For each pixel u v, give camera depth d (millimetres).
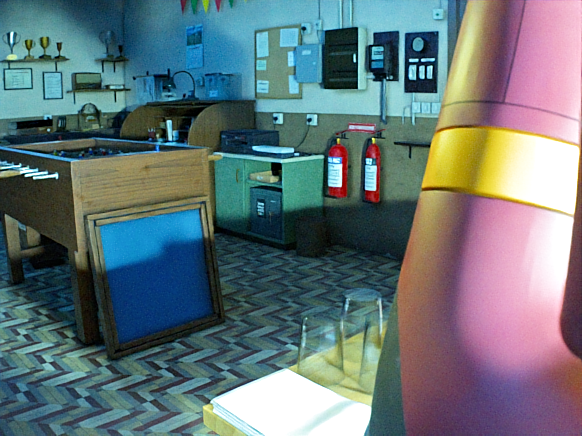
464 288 232
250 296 3273
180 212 2722
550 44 227
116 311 2472
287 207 4165
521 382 202
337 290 3367
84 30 6053
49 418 1924
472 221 237
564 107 223
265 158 4162
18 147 3315
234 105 4711
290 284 3483
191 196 2781
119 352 2440
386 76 3732
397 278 3577
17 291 3287
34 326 2766
